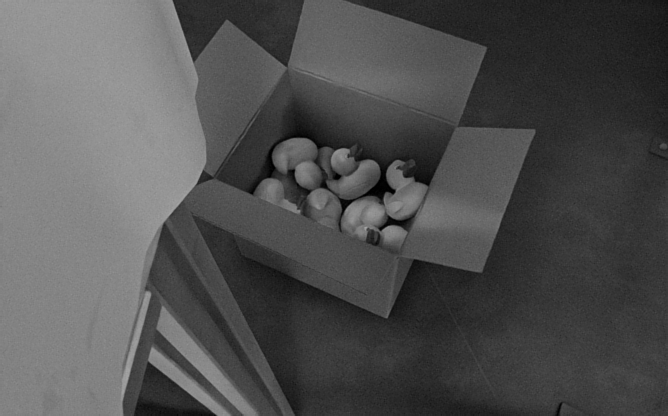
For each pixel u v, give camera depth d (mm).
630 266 982
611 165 1075
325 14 834
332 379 907
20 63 101
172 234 244
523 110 1137
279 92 883
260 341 938
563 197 1046
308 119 971
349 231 957
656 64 1182
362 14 816
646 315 942
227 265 1001
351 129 939
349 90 856
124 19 119
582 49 1206
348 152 954
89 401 126
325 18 836
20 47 100
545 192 1052
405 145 909
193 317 279
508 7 1266
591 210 1033
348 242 725
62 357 117
